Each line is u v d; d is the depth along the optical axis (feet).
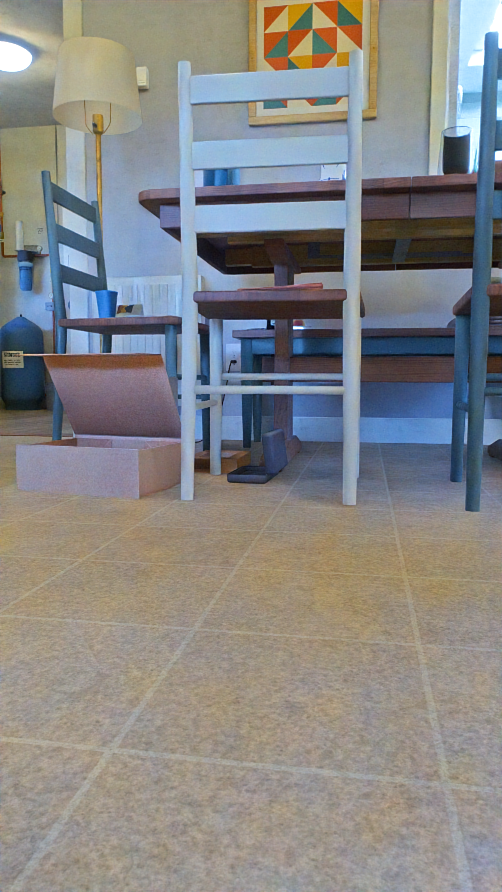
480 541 3.493
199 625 2.286
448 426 8.882
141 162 9.298
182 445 4.632
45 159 18.588
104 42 7.760
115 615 2.380
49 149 18.539
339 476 5.850
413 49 8.537
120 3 9.132
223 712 1.687
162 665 1.964
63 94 7.804
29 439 9.395
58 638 2.167
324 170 6.545
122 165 9.349
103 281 7.757
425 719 1.655
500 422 8.761
